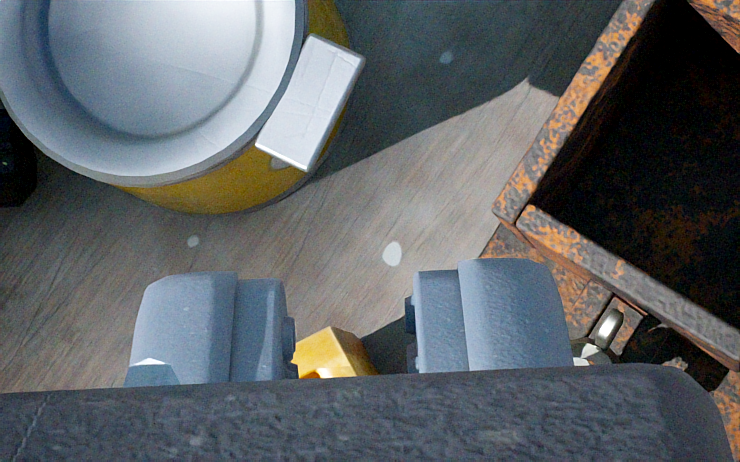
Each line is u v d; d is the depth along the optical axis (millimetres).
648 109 633
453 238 647
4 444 80
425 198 650
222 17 586
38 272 669
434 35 655
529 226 565
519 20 651
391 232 651
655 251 628
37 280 669
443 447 79
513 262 153
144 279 663
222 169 589
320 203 656
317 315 652
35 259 669
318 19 602
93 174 581
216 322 147
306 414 81
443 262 647
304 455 79
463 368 142
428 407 81
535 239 566
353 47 656
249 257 658
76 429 81
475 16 654
